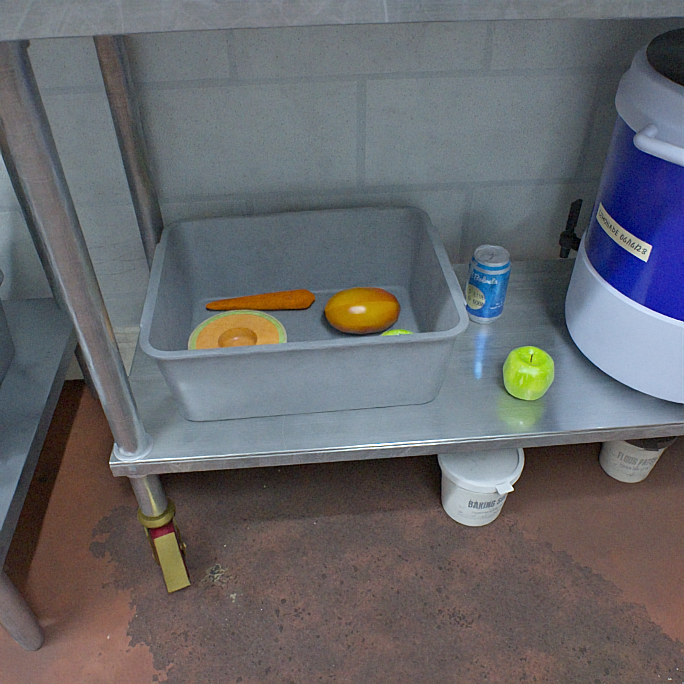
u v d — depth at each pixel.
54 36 0.500
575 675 0.928
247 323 0.982
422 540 1.099
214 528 1.121
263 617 1.001
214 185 1.151
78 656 0.956
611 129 1.140
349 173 1.158
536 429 0.908
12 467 0.923
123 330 1.335
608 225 0.877
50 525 1.128
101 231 1.193
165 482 1.196
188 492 1.179
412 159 1.149
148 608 1.013
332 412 0.937
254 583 1.044
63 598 1.026
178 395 0.879
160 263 0.962
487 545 1.090
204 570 1.062
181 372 0.842
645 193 0.796
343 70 1.038
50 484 1.194
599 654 0.950
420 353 0.861
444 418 0.925
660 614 0.994
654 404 0.940
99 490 1.183
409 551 1.084
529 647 0.960
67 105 1.038
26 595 1.029
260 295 1.096
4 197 1.133
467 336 1.059
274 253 1.098
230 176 1.142
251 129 1.090
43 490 1.184
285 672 0.938
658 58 0.761
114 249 1.220
